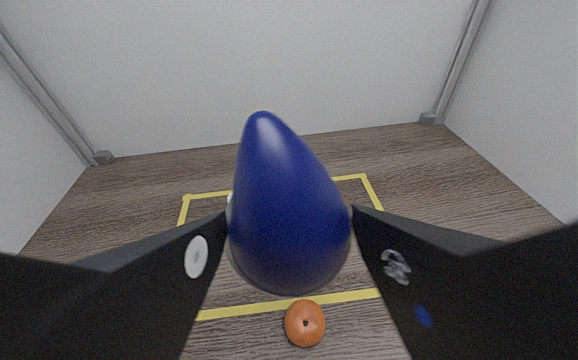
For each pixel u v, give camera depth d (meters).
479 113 0.715
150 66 0.664
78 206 0.677
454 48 0.728
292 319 0.389
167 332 0.061
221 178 0.726
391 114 0.859
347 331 0.411
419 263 0.055
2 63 0.586
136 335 0.051
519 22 0.574
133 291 0.051
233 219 0.079
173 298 0.063
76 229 0.616
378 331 0.408
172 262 0.063
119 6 0.570
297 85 0.748
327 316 0.430
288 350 0.396
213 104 0.758
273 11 0.612
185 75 0.690
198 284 0.075
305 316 0.388
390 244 0.067
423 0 0.635
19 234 0.581
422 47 0.715
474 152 0.739
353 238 0.544
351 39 0.678
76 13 0.569
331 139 0.842
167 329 0.061
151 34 0.615
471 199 0.605
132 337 0.050
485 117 0.697
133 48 0.631
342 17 0.639
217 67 0.686
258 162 0.064
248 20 0.619
